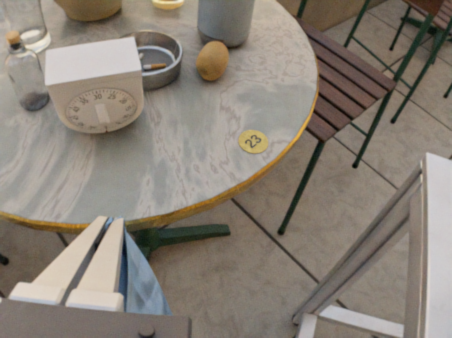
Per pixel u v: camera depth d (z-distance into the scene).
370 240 0.586
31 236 1.092
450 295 0.346
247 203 1.251
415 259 0.405
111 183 0.389
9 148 0.400
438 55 1.951
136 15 0.578
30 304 0.136
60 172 0.390
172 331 0.135
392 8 2.209
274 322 1.025
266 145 0.441
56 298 0.149
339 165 1.390
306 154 1.404
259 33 0.579
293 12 1.599
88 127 0.403
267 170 0.430
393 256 1.186
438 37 1.919
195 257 1.118
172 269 1.088
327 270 1.135
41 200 0.367
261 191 1.285
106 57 0.357
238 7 0.487
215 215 1.211
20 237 1.085
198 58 0.472
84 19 0.551
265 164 0.425
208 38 0.530
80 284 0.165
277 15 0.619
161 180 0.398
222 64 0.472
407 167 1.422
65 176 0.387
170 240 1.072
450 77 1.837
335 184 1.335
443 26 1.254
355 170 1.384
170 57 0.511
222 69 0.477
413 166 1.429
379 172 1.391
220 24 0.505
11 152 0.397
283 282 1.100
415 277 0.390
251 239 1.174
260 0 0.644
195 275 1.085
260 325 1.017
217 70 0.471
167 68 0.461
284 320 1.031
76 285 0.176
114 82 0.355
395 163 1.427
